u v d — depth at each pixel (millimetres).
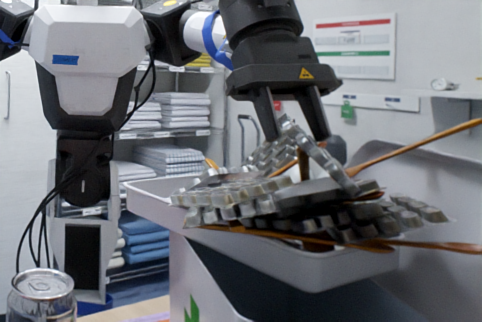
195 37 1019
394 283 505
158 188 699
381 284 517
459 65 2002
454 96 1845
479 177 501
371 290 487
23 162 2247
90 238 1110
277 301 651
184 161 2810
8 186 2210
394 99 2179
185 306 560
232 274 654
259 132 2642
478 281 439
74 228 1112
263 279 652
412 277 493
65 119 1084
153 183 695
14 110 2224
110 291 2670
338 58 2387
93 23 1049
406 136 2150
